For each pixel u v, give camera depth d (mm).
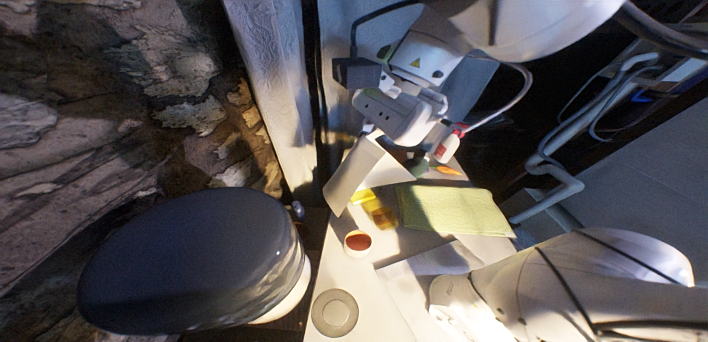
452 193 764
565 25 151
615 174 975
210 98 527
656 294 156
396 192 791
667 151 820
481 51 890
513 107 2639
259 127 801
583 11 142
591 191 1066
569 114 1842
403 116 265
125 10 322
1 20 223
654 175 849
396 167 426
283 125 762
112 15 312
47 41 256
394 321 446
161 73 381
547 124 1997
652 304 153
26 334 263
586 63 1735
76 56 281
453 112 1155
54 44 261
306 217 853
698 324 106
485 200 742
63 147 276
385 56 282
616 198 962
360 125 1172
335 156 1480
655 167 848
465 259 556
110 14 310
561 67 2192
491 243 614
